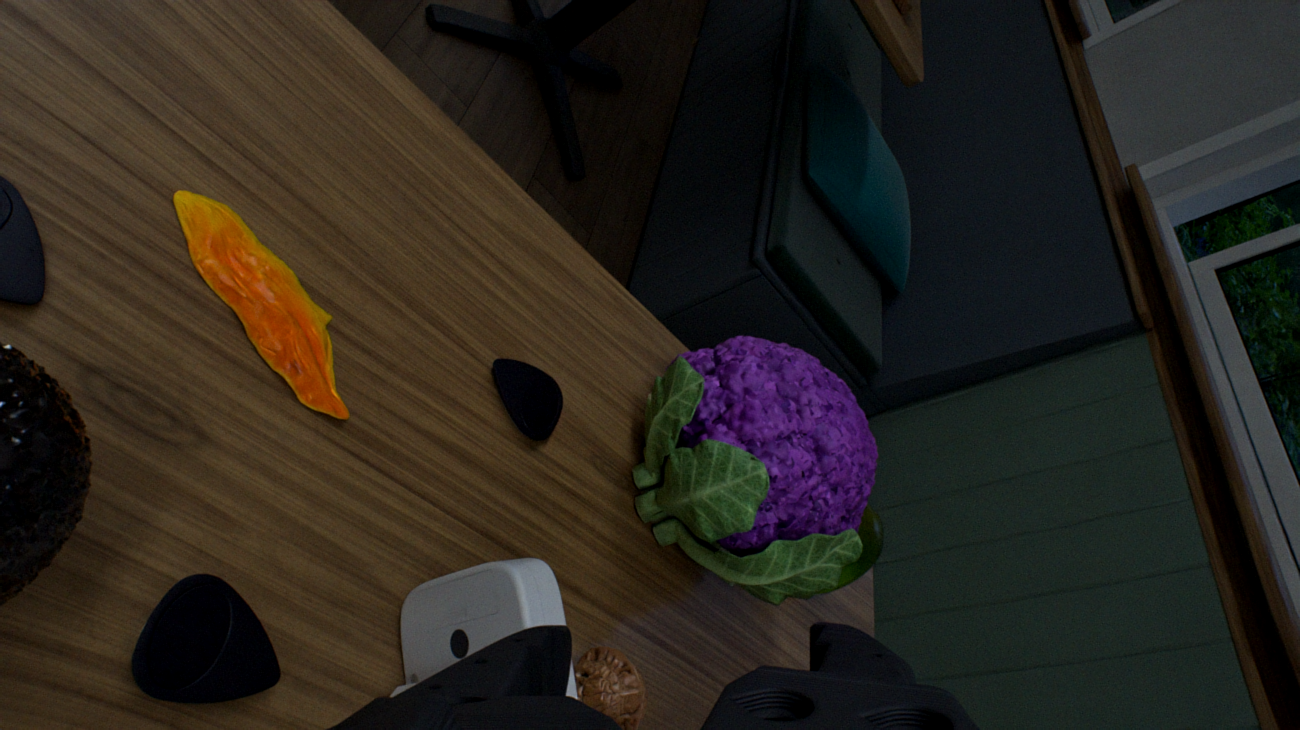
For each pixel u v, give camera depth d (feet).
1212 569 3.807
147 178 0.980
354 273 1.173
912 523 5.012
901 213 5.688
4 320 0.820
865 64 7.538
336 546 1.020
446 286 1.301
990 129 6.618
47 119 0.913
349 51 1.302
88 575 0.805
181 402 0.930
